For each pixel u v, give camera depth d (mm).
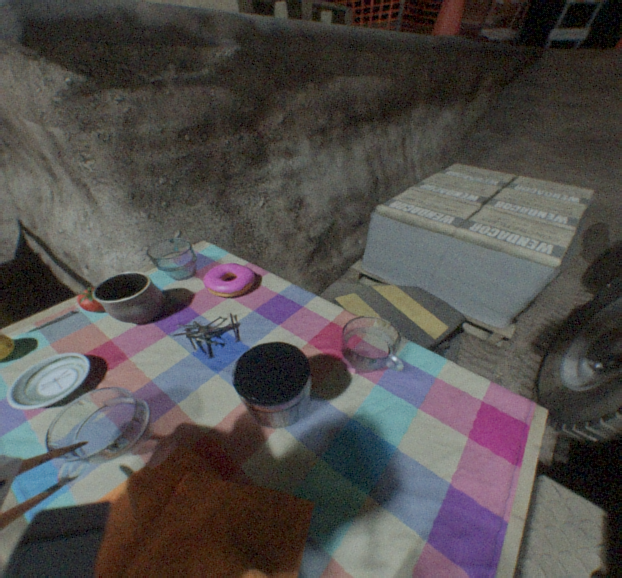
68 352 451
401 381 418
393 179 2254
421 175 2611
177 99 947
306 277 1579
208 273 562
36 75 748
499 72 3545
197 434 357
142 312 469
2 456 197
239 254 1314
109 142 856
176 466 327
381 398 397
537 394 1124
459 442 353
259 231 1384
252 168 1298
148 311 477
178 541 264
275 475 323
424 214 1274
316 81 1381
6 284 1692
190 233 1151
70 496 306
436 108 2619
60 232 1246
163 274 611
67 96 758
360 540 281
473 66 2923
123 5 753
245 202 1320
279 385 284
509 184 1601
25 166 1431
